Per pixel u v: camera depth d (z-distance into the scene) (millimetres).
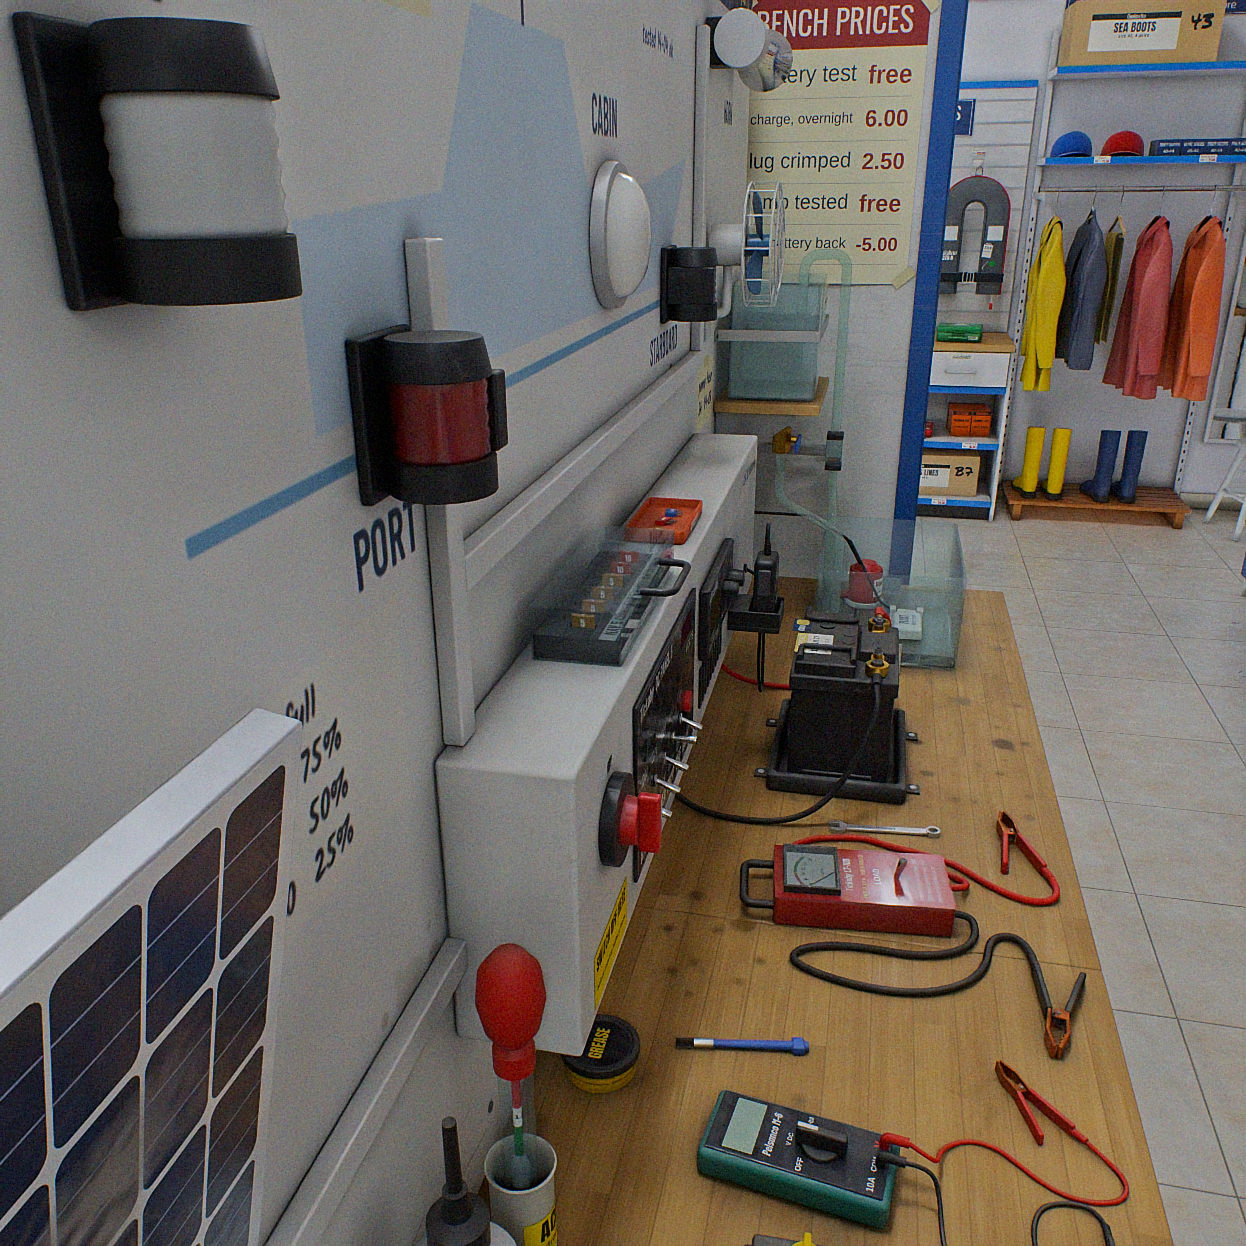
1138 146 5082
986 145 5415
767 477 2337
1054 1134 969
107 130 357
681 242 1459
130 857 278
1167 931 2568
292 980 568
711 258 1337
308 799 569
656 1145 962
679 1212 899
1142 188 5053
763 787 1528
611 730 810
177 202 356
